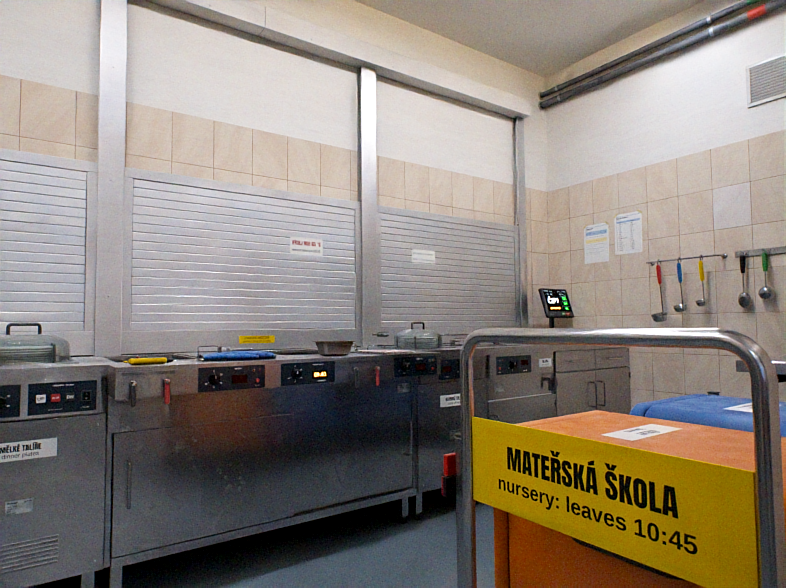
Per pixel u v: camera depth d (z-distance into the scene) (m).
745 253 3.179
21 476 1.714
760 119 3.141
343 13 3.342
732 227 3.249
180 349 2.637
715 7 3.362
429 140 3.704
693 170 3.447
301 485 2.298
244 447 2.139
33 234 2.312
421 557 2.255
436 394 2.730
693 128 3.457
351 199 3.306
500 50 4.024
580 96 4.174
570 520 0.838
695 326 3.415
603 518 0.791
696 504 0.682
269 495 2.189
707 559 0.670
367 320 3.266
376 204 3.346
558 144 4.337
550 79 4.419
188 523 2.001
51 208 2.355
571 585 0.998
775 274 3.057
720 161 3.314
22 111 2.341
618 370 3.679
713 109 3.358
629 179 3.813
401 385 2.599
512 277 4.069
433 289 3.613
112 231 2.474
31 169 2.319
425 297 3.564
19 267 2.277
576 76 4.209
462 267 3.772
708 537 0.669
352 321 3.227
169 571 2.145
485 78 4.060
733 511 0.647
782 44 3.057
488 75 4.081
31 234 2.308
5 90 2.309
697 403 1.505
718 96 3.335
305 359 2.113
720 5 3.338
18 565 1.696
